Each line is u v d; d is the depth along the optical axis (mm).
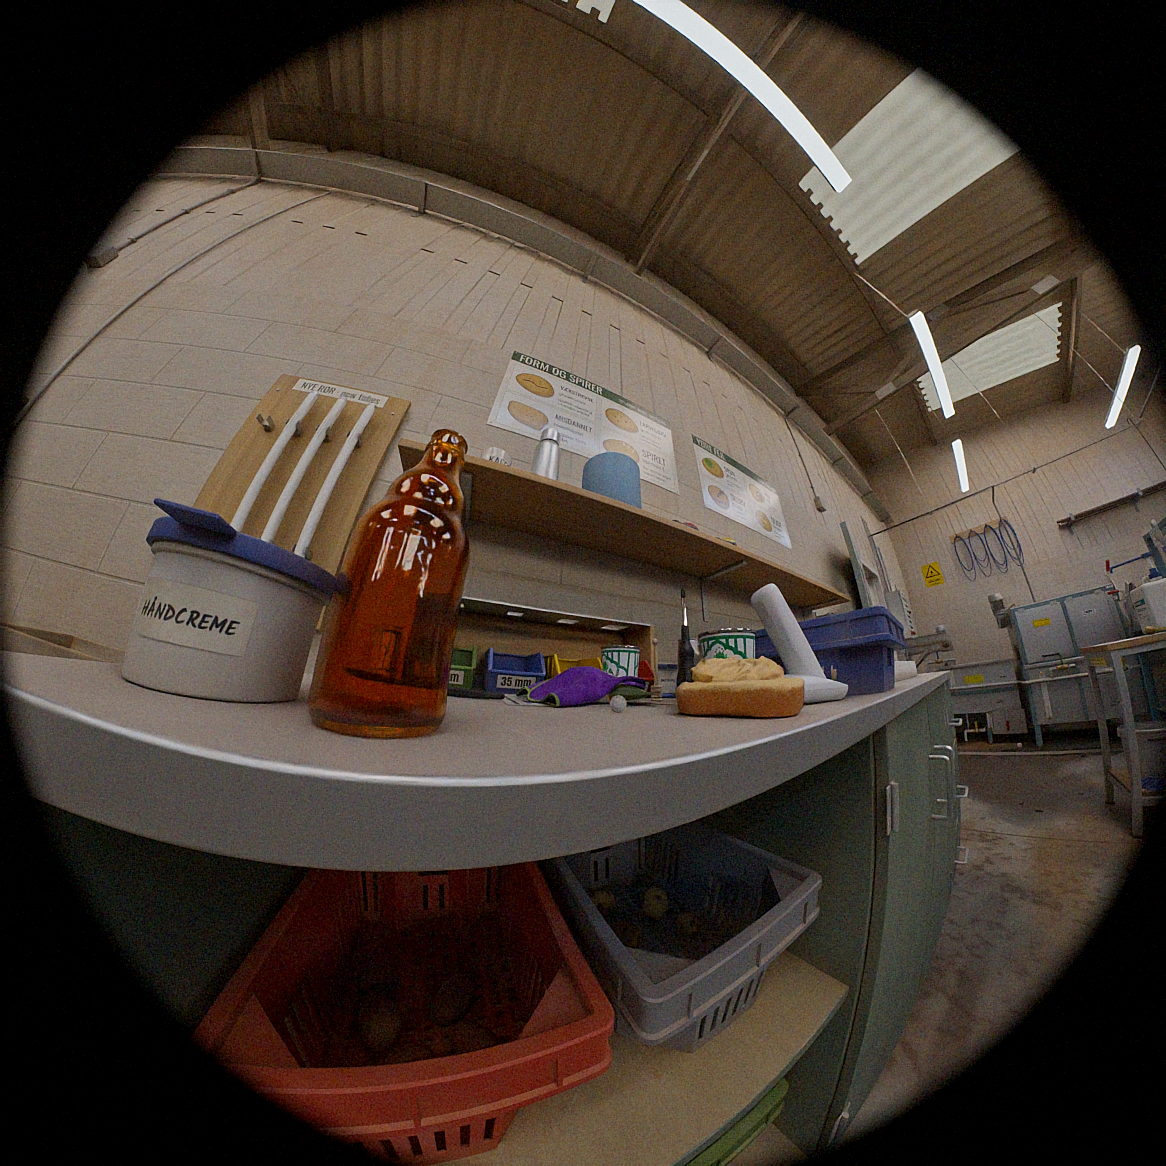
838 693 274
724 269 2256
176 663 66
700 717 231
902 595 2524
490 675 463
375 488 637
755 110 830
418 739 104
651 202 1722
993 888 397
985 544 2755
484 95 859
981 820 754
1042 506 2003
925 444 3608
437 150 1213
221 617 83
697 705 236
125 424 296
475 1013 169
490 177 1520
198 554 76
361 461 608
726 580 1102
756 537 1407
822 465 2755
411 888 309
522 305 1152
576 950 177
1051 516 1896
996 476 2580
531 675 487
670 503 1142
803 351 2944
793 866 273
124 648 261
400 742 95
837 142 844
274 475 492
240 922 99
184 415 396
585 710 286
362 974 163
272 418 508
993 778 1056
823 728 161
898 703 271
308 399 528
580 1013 120
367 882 290
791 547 1594
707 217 1775
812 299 2268
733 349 2009
